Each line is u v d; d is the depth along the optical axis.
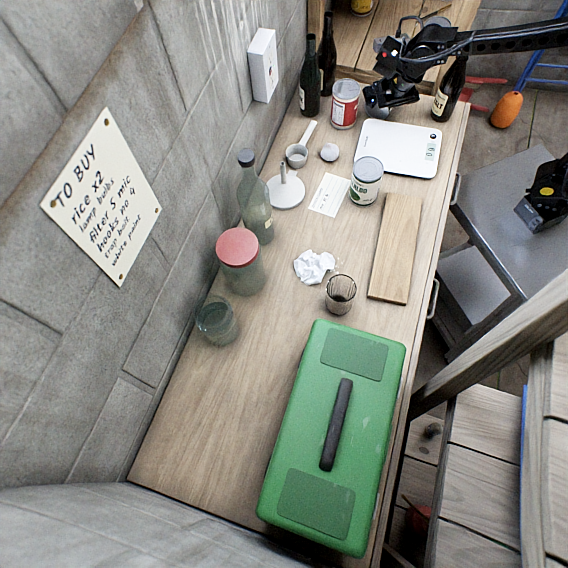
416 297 1.000
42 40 0.420
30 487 0.567
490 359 0.656
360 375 0.768
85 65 0.474
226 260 0.880
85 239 0.542
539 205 1.183
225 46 0.791
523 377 1.793
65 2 0.437
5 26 0.391
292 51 1.186
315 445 0.723
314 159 1.189
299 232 1.090
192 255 0.886
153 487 0.853
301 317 0.991
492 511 0.796
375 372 0.769
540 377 0.548
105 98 0.515
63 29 0.439
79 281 0.557
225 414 0.905
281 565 0.627
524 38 0.880
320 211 1.114
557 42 0.869
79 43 0.461
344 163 1.178
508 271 1.207
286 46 1.124
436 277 1.764
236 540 0.682
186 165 0.759
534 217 1.210
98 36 0.483
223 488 0.846
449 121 1.224
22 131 0.419
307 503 0.686
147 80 0.585
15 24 0.395
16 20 0.396
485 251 1.269
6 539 0.387
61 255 0.512
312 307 1.000
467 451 0.838
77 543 0.416
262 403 0.912
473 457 0.834
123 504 0.646
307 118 1.254
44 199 0.462
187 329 0.972
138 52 0.552
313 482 0.698
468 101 2.408
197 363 0.955
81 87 0.476
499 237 1.255
